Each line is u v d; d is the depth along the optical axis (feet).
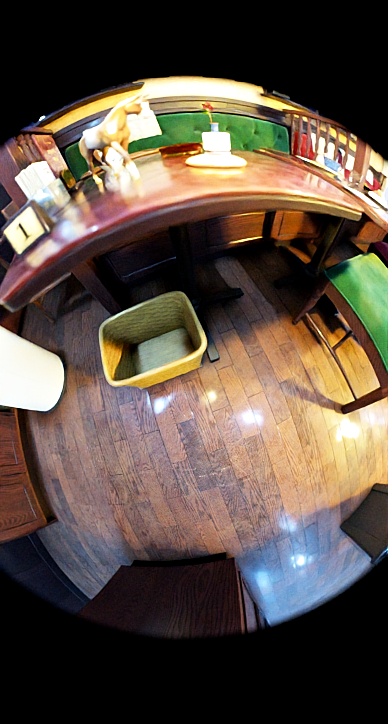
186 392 2.277
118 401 2.362
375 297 0.936
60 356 2.771
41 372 2.049
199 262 2.908
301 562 0.987
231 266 2.833
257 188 0.336
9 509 0.939
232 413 2.113
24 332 3.237
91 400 2.422
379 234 2.073
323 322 2.283
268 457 1.862
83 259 0.422
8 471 1.411
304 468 1.710
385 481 1.085
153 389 2.349
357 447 1.583
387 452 1.314
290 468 1.755
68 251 0.378
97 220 0.365
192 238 2.270
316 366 2.108
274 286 2.598
